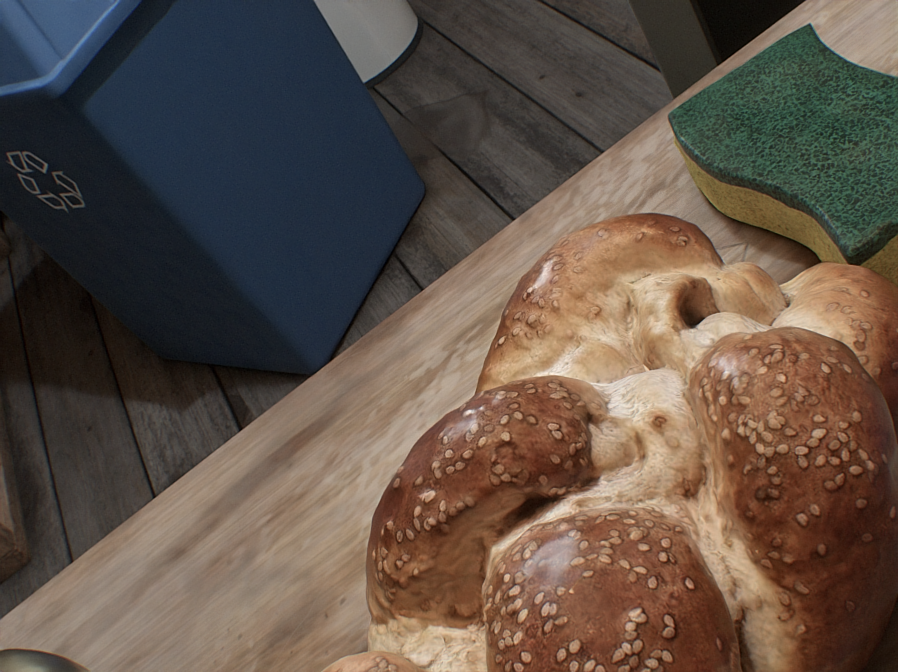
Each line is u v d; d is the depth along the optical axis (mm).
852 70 365
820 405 243
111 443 2060
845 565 237
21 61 1414
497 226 1932
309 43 1796
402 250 2013
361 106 1911
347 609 354
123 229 1710
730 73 393
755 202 362
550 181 1943
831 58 373
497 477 264
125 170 1541
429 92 2317
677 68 1107
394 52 2430
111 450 2046
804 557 238
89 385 2222
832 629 239
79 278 1959
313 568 372
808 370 248
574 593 232
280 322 1796
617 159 434
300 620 360
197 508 419
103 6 1459
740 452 247
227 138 1674
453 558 271
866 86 357
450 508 266
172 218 1612
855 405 244
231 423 1929
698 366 267
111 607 406
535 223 432
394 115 2322
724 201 377
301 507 393
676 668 223
